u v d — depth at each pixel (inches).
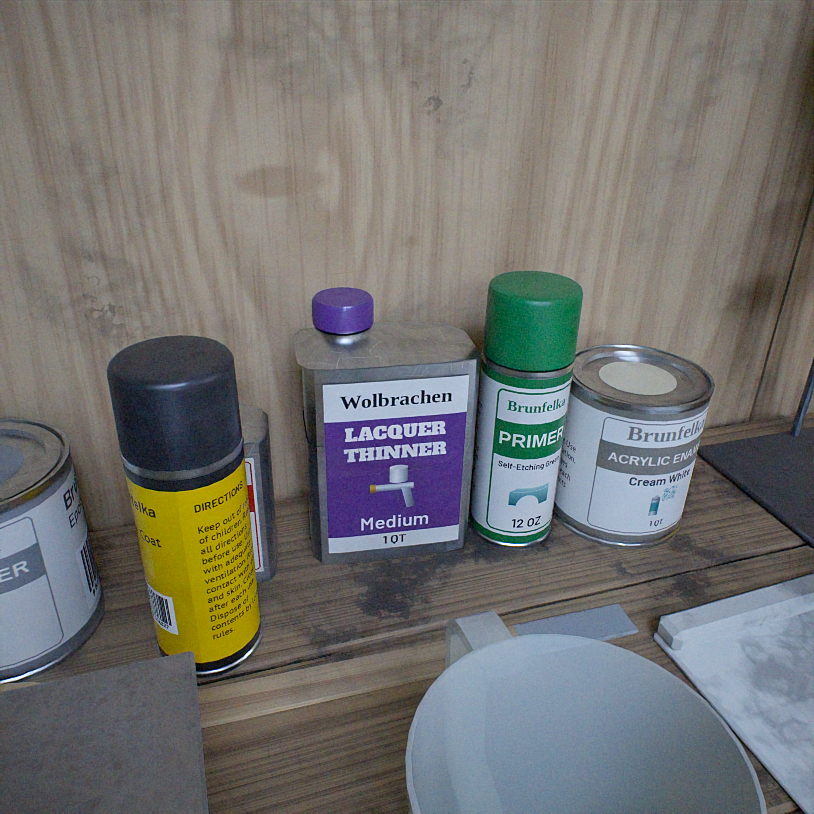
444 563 21.32
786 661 18.06
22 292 19.08
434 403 19.18
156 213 19.22
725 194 24.56
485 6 19.42
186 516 15.30
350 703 16.97
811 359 29.53
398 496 20.37
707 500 24.40
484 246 22.64
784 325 28.19
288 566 21.05
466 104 20.45
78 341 20.11
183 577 16.05
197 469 14.86
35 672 17.38
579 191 22.80
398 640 18.70
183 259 19.98
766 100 23.40
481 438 21.08
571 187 22.65
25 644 16.95
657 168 23.29
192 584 16.15
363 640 18.70
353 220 20.97
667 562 21.58
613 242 24.05
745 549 22.19
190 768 9.86
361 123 19.80
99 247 19.17
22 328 19.49
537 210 22.65
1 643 16.63
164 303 20.37
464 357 18.80
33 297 19.22
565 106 21.39
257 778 15.27
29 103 17.23
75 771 9.79
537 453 20.44
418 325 20.28
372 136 20.05
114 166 18.40
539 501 21.33
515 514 21.39
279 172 19.72
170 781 9.69
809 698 17.09
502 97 20.68
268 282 21.02
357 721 16.55
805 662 18.05
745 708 16.80
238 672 17.78
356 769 15.50
